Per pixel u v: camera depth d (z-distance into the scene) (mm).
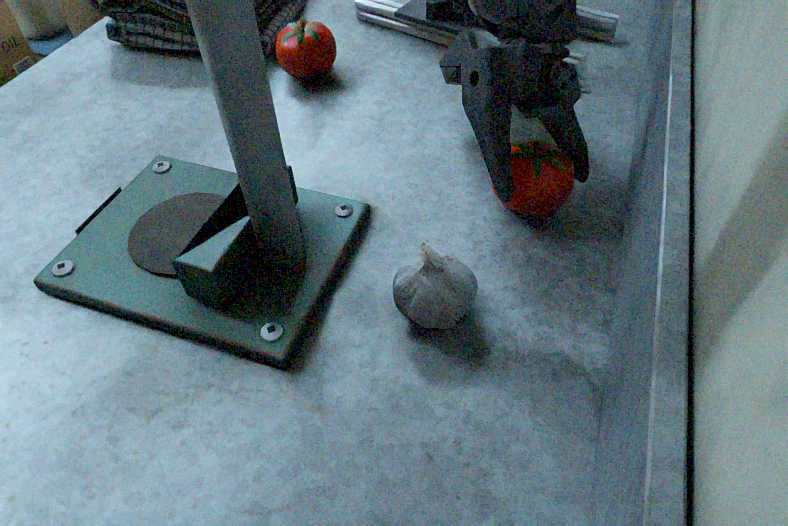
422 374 324
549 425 301
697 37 394
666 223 275
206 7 230
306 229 387
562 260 379
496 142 360
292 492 281
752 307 184
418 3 582
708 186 272
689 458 206
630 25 597
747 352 179
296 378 323
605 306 353
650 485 192
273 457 293
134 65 563
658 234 274
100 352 338
